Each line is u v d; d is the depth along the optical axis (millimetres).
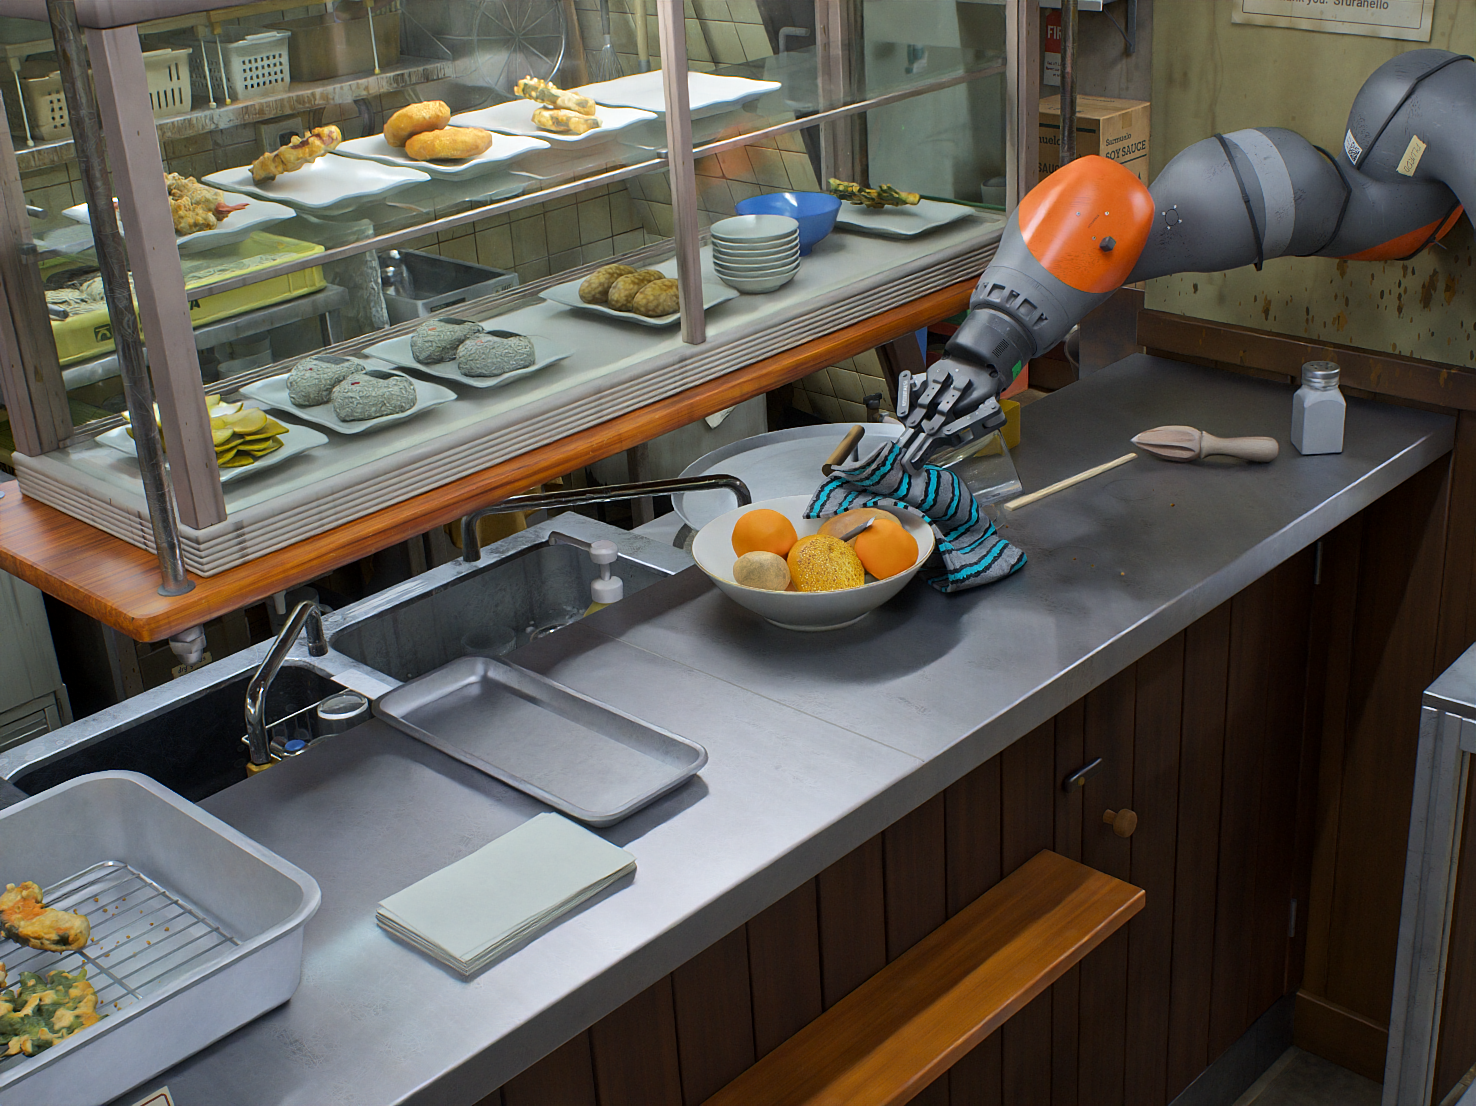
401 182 1620
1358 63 2110
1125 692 2032
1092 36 5107
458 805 1516
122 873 1445
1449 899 1968
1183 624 1803
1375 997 2528
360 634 2221
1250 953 2446
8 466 3189
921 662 1693
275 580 1527
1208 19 2218
